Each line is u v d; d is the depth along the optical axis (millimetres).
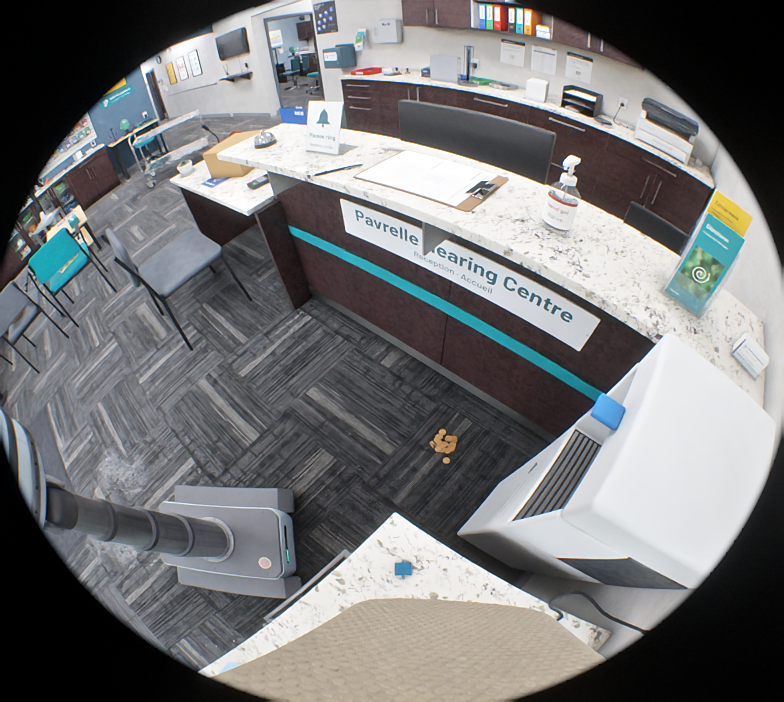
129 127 3432
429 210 706
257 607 1071
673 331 506
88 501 506
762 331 491
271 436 1538
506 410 1516
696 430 306
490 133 890
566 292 824
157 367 1783
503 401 1451
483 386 1473
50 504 378
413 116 987
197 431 1556
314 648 68
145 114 3482
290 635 423
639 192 1809
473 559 1190
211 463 1463
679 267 499
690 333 501
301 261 1739
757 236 630
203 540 882
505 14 1410
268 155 963
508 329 1096
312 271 1742
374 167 830
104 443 1504
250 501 1240
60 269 1814
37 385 1749
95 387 1721
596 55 1413
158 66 4514
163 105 6400
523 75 2009
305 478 1424
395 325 1593
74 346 1937
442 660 68
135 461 1453
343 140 980
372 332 1836
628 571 347
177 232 2574
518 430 1497
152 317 2014
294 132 1083
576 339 906
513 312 1012
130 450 1488
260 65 3466
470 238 678
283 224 1504
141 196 3249
